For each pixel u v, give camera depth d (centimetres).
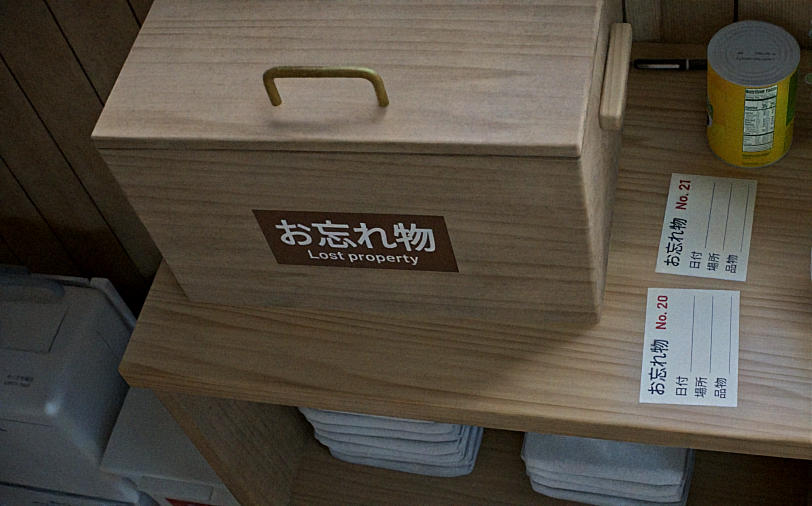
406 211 82.6
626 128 102.7
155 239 90.8
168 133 80.0
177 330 96.8
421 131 76.6
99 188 147.6
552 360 90.0
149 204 86.8
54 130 138.7
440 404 89.2
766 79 90.2
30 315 141.2
